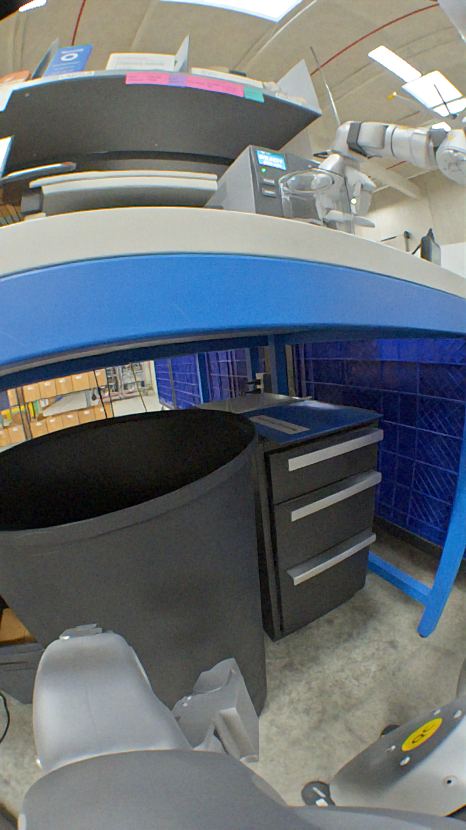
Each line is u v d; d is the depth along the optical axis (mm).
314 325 183
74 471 606
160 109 525
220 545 327
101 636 82
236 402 980
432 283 244
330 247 178
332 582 770
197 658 323
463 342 648
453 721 72
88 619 238
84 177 407
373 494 767
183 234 133
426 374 779
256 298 160
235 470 320
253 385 1334
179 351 1005
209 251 142
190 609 300
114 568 236
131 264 123
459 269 593
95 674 53
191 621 305
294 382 1350
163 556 266
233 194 599
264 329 180
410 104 2837
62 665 53
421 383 802
